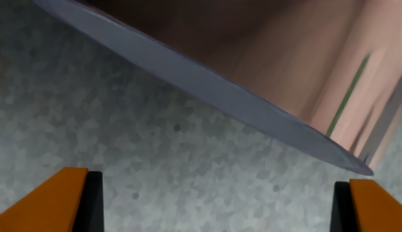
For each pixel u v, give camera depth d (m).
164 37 0.166
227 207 0.280
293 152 0.287
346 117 0.177
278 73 0.169
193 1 0.166
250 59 0.167
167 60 0.250
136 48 0.247
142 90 0.259
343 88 0.175
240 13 0.167
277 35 0.168
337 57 0.173
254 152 0.281
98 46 0.250
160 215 0.269
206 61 0.166
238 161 0.279
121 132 0.258
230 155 0.277
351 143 0.181
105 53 0.252
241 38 0.167
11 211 0.115
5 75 0.240
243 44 0.167
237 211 0.282
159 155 0.265
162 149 0.265
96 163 0.257
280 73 0.169
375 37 0.176
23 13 0.239
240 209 0.282
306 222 0.295
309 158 0.291
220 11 0.166
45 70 0.244
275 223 0.289
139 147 0.262
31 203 0.117
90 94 0.252
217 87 0.251
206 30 0.166
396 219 0.115
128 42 0.245
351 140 0.181
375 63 0.178
